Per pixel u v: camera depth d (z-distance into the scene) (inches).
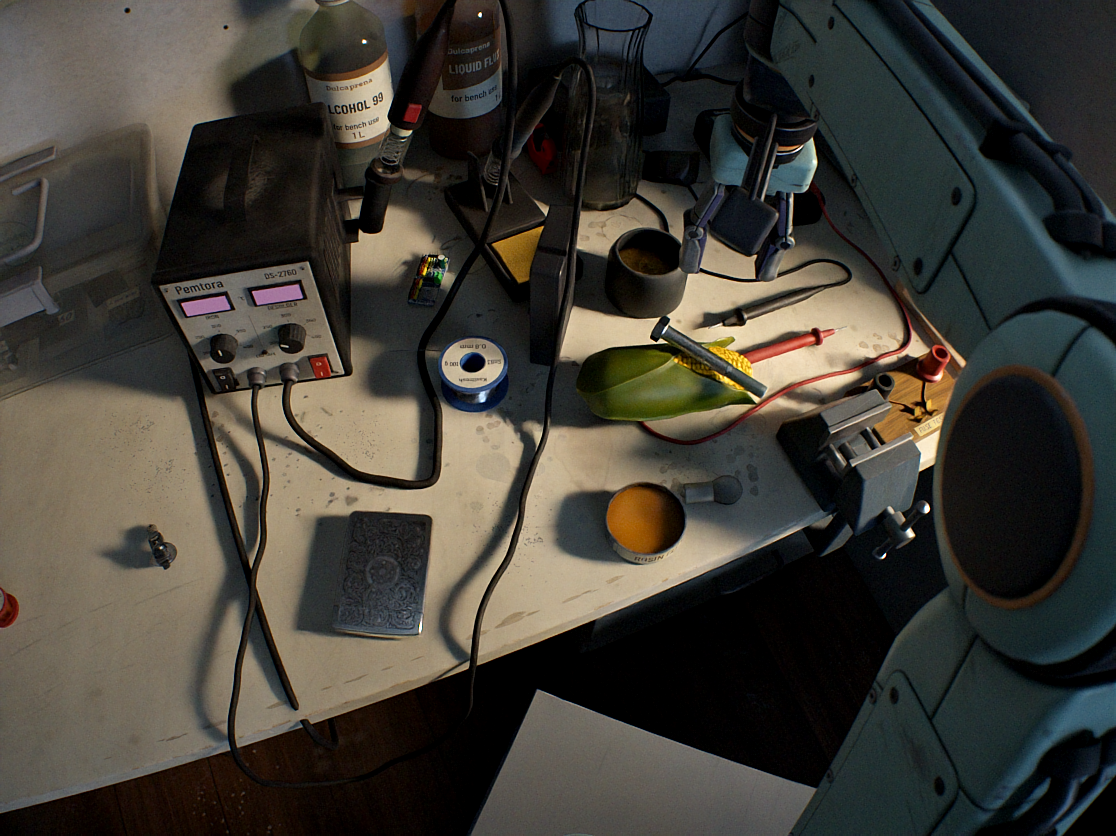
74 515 22.26
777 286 27.81
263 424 24.27
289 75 27.89
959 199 5.88
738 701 47.90
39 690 19.07
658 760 23.59
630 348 23.45
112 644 20.05
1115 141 23.11
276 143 22.95
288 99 28.78
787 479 23.45
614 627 44.42
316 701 19.55
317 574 21.56
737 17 33.94
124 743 18.49
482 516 22.68
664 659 49.52
